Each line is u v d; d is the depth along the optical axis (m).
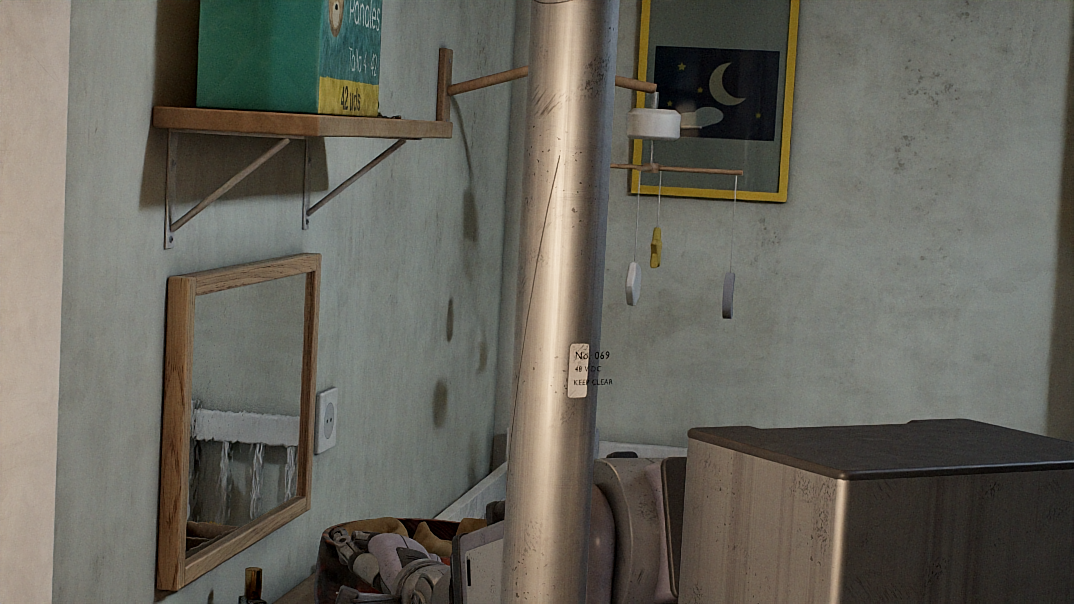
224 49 2.082
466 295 3.678
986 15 3.795
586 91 1.173
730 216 3.911
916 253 3.853
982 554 1.128
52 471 1.259
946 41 3.811
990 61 3.800
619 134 3.937
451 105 3.451
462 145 3.558
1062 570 1.160
